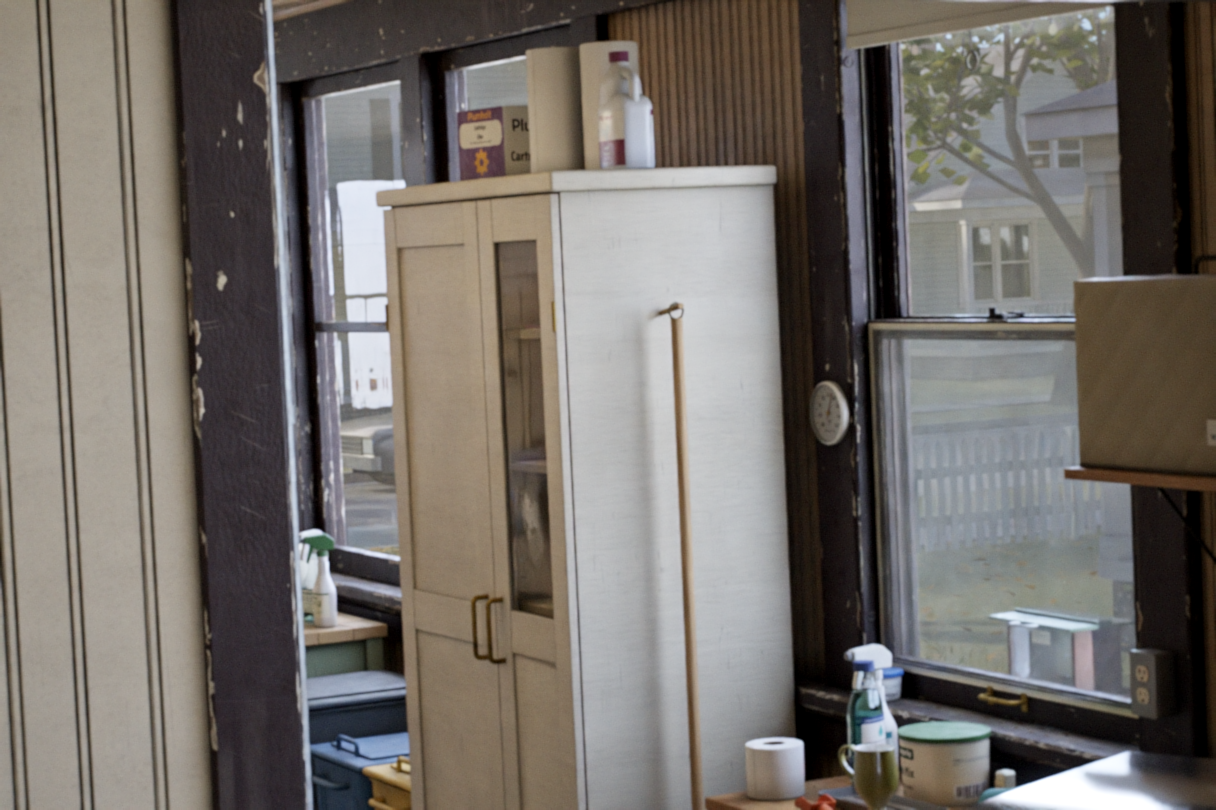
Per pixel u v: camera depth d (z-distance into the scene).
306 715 2.701
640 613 5.546
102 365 2.545
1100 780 2.645
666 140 6.252
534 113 5.867
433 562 6.074
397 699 7.155
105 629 2.553
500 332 5.690
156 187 2.565
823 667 5.795
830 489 5.667
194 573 2.593
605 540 5.504
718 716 5.639
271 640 2.614
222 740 2.594
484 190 5.675
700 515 5.606
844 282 5.569
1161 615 4.737
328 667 7.589
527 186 5.494
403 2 7.435
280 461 2.614
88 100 2.532
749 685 5.672
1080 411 4.509
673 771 5.592
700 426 5.600
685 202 5.570
